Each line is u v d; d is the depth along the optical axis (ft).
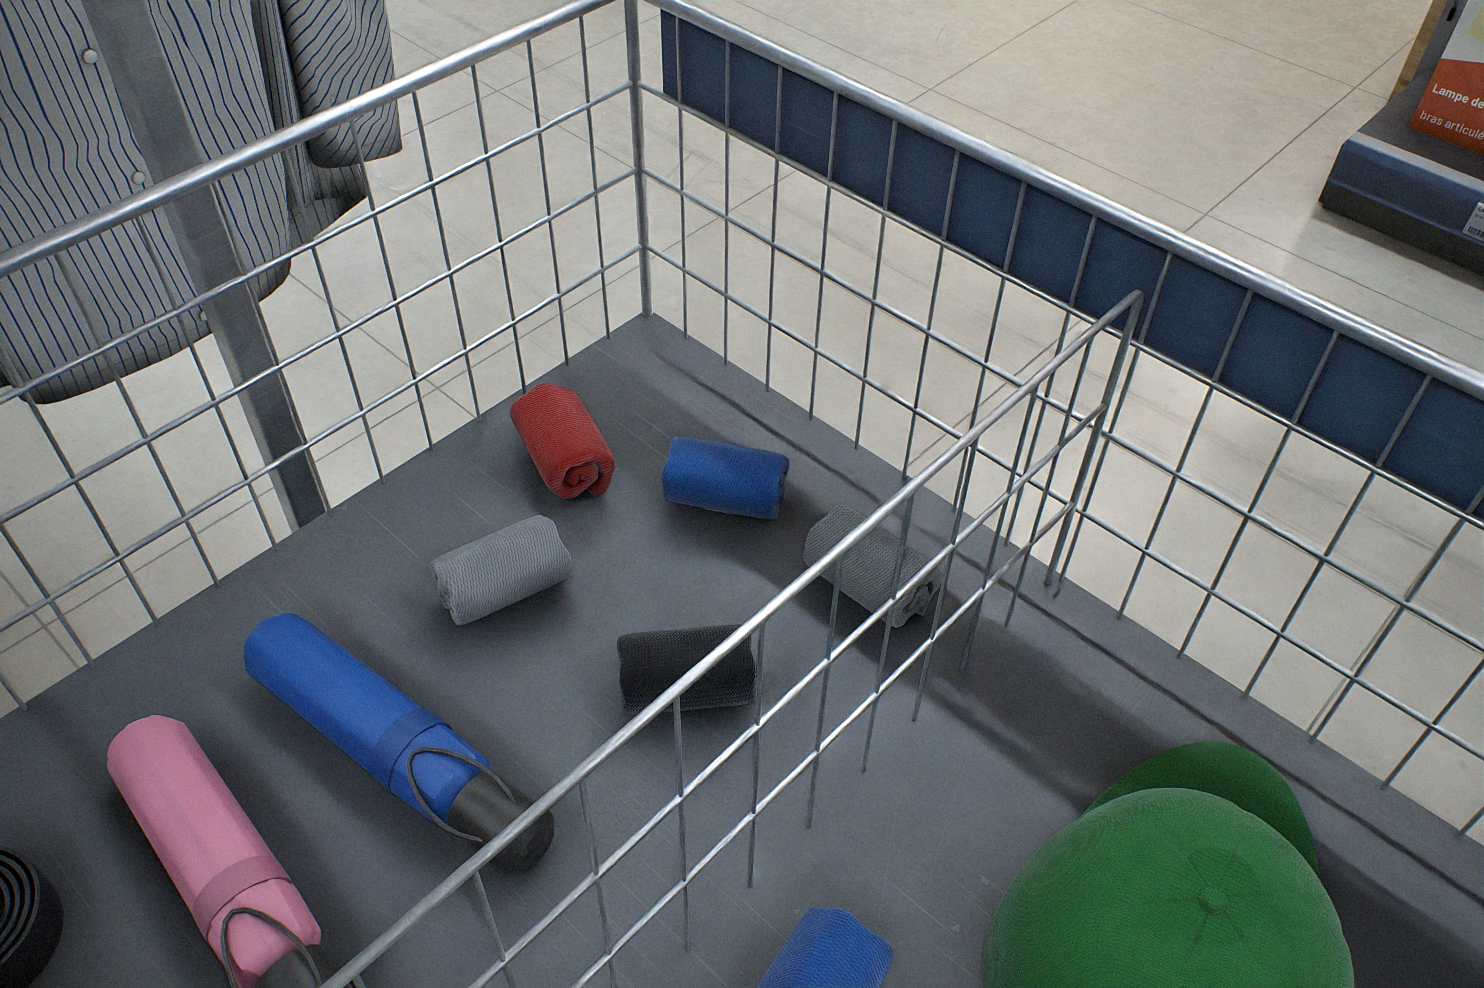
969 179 2.475
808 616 2.836
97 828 2.460
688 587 2.890
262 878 2.228
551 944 2.310
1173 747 2.612
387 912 2.349
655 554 2.957
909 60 8.135
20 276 2.815
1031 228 2.431
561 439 2.970
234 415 5.788
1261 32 8.448
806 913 2.234
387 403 5.855
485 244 6.716
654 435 3.232
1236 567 5.224
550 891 2.381
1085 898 2.079
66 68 2.694
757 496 2.896
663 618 2.828
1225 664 4.886
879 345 6.178
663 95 2.975
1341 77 8.042
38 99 2.691
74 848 2.431
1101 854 2.112
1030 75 8.018
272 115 3.149
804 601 2.865
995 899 2.379
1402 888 2.403
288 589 2.874
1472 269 6.622
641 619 2.825
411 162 7.253
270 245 3.283
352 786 2.529
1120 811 2.181
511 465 3.153
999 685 2.713
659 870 2.412
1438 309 6.419
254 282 3.309
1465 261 6.625
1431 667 4.886
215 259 2.690
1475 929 2.349
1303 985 1.962
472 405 5.851
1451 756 4.614
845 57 8.154
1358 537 5.346
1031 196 2.388
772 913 2.356
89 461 5.576
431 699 2.673
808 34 8.362
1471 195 6.319
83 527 5.309
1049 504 5.458
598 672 2.725
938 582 2.788
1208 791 2.459
